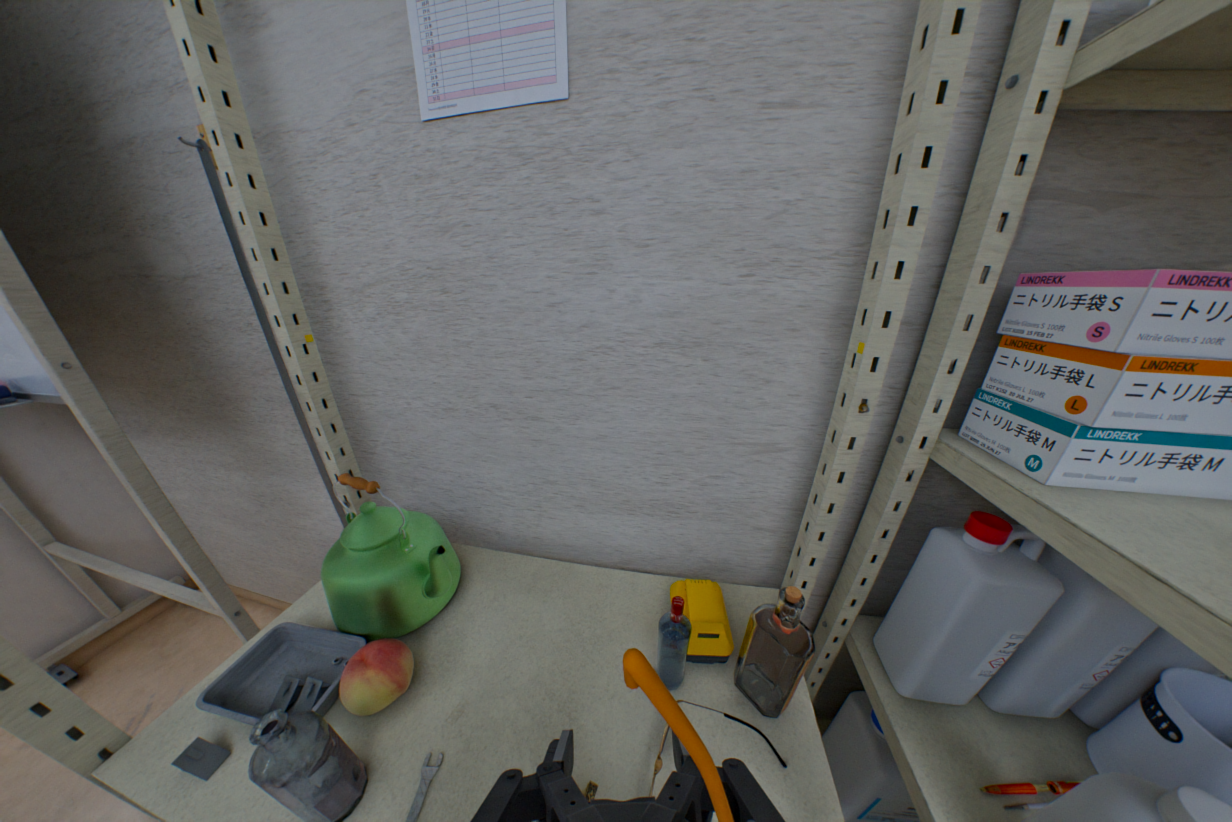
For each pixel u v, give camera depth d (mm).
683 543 593
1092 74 219
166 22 397
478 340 511
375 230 469
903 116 279
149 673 862
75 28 421
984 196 292
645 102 350
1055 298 274
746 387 461
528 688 407
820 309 402
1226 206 276
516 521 652
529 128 381
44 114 492
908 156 273
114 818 587
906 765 367
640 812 129
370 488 428
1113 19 246
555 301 464
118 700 791
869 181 339
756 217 376
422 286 492
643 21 319
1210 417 225
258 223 433
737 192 370
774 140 342
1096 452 257
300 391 532
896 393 422
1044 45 232
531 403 537
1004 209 282
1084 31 254
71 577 827
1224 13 179
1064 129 284
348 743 342
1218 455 234
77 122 486
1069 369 264
